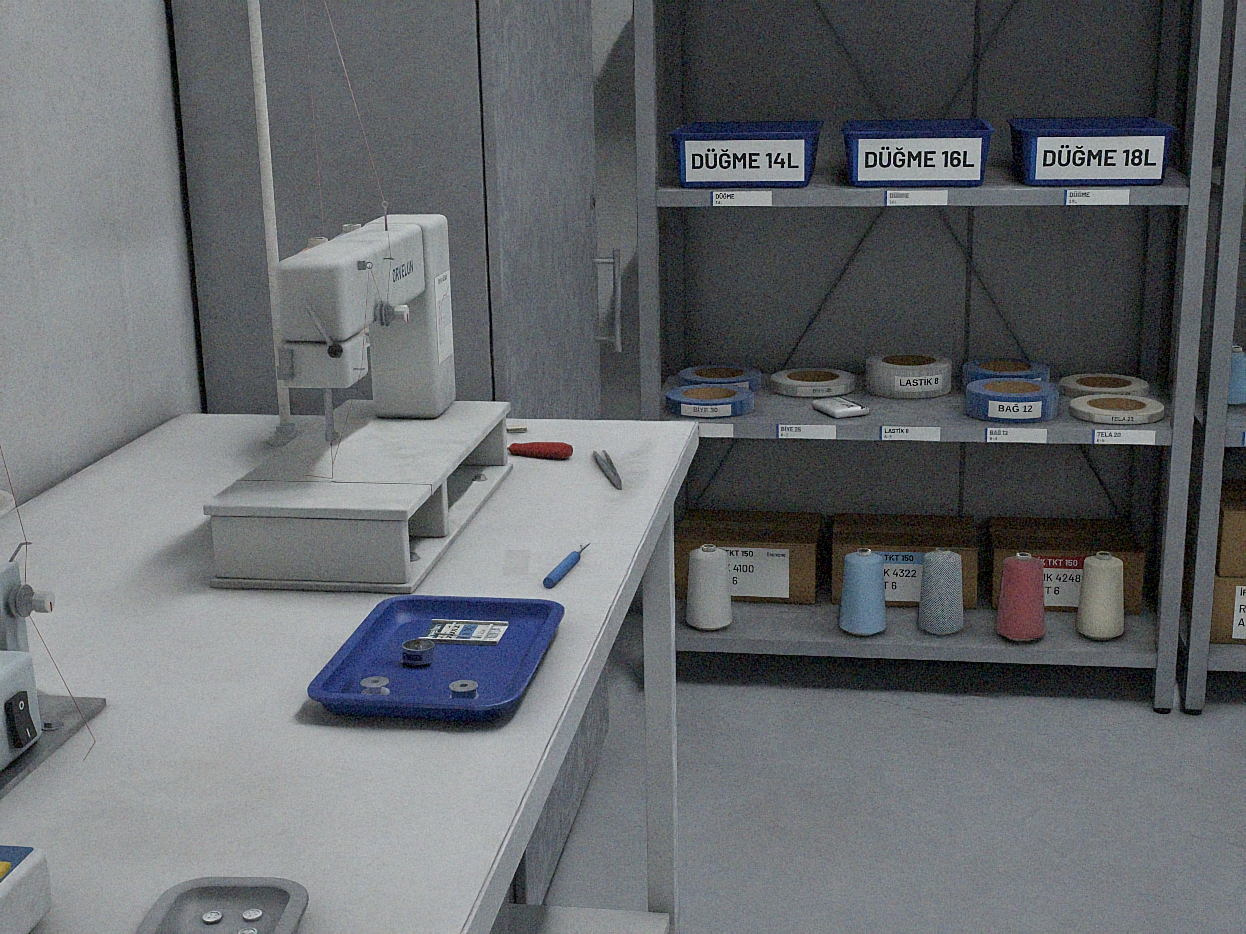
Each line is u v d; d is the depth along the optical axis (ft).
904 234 11.180
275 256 6.104
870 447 11.601
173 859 3.169
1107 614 10.277
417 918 2.942
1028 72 10.787
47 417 5.777
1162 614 10.060
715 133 9.769
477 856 3.155
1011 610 10.307
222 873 3.113
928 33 10.817
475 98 6.544
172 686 3.996
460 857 3.153
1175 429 9.755
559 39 7.789
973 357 11.327
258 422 6.615
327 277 4.565
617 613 4.529
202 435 6.425
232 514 4.617
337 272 4.561
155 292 6.618
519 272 7.028
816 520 11.500
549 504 5.420
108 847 3.220
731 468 11.794
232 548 4.652
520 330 7.071
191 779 3.502
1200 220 9.424
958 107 10.910
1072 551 10.752
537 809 3.491
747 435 10.169
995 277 11.164
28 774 3.538
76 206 5.955
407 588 4.596
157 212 6.622
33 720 3.619
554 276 7.785
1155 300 10.900
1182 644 10.343
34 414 5.688
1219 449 9.747
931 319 11.303
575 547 4.976
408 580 4.621
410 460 5.038
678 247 11.285
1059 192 9.512
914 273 11.238
